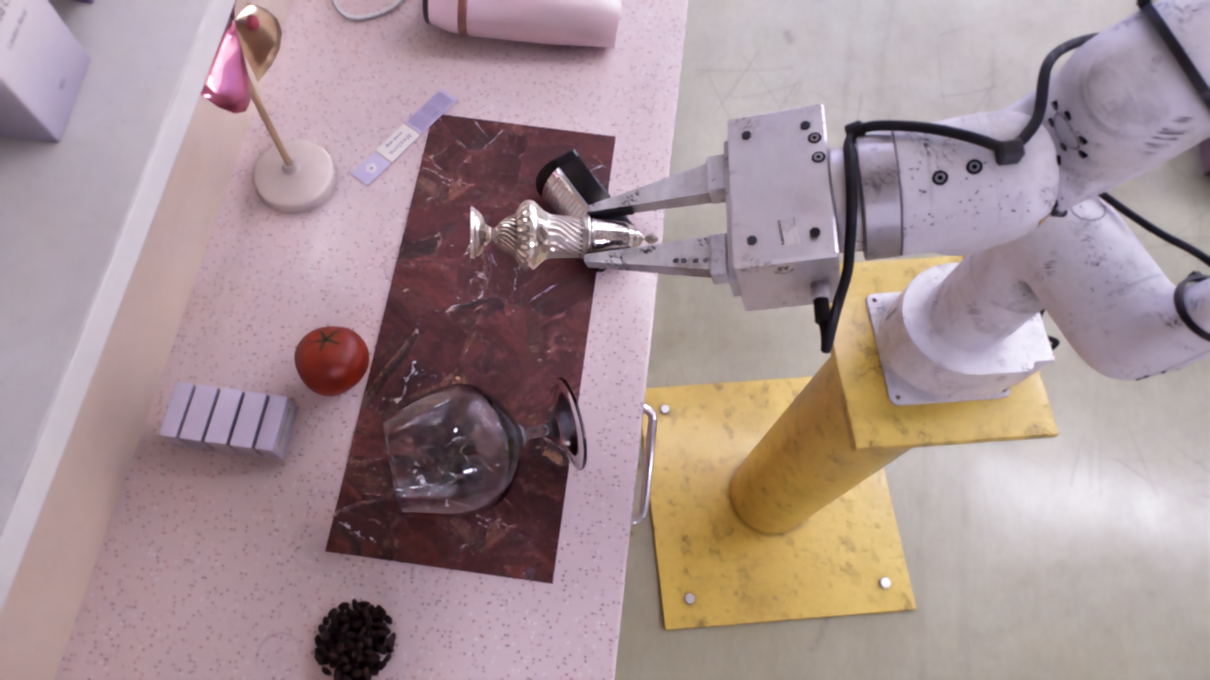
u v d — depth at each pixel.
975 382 0.837
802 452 1.165
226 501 0.730
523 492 0.737
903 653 1.500
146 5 0.400
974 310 0.760
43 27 0.353
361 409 0.762
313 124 0.882
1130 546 1.582
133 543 0.715
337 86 0.902
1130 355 0.617
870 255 0.506
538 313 0.803
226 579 0.705
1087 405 1.688
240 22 0.650
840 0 2.081
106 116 0.375
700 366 1.702
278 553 0.714
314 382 0.724
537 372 0.780
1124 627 1.527
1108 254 0.632
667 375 1.693
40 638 0.648
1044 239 0.656
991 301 0.737
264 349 0.785
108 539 0.716
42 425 0.321
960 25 2.058
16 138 0.369
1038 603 1.539
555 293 0.811
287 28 0.930
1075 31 2.057
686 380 1.690
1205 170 1.900
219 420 0.722
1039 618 1.529
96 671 0.676
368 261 0.822
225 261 0.819
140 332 0.727
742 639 1.503
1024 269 0.679
